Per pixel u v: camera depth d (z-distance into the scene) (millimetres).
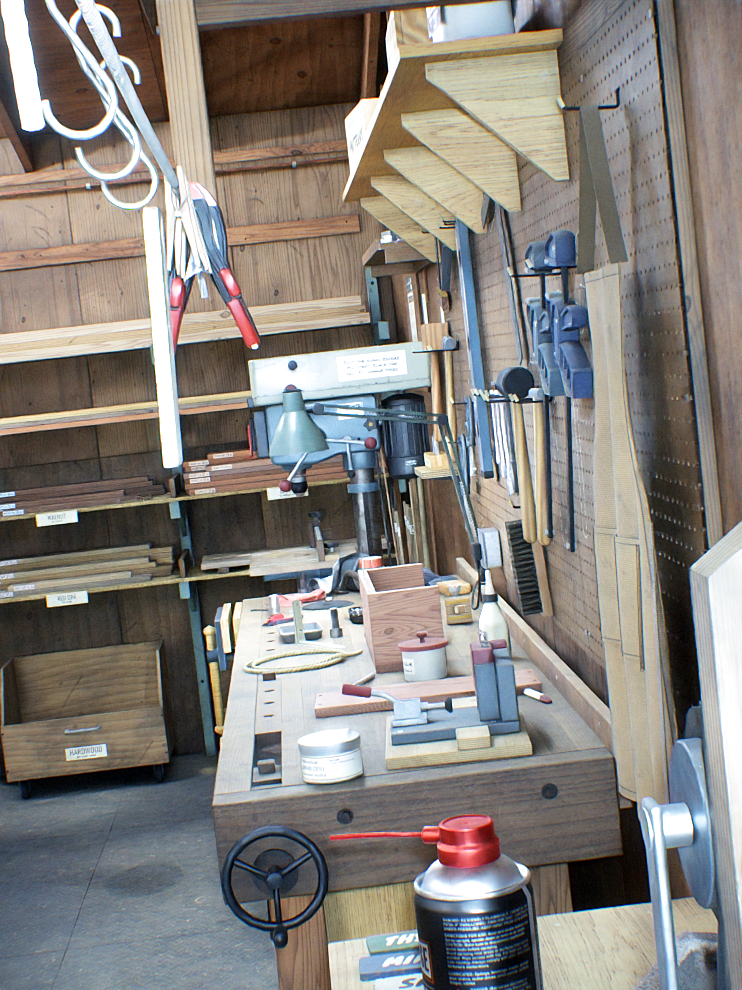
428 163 3505
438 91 2790
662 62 1909
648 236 2054
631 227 2143
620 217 2201
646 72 1968
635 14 1989
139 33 5886
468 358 3987
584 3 2274
